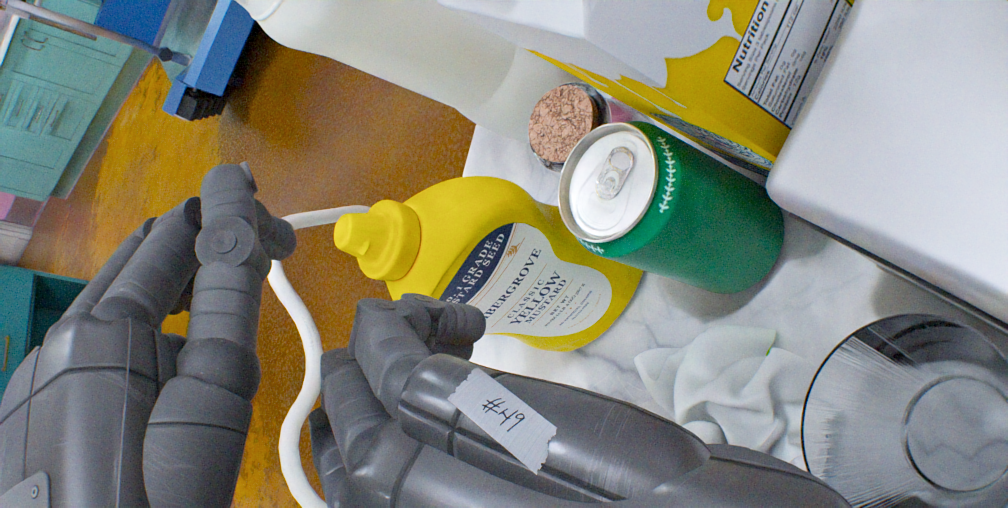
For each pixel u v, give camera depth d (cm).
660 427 13.7
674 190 32.3
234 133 304.8
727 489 12.4
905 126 21.5
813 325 37.8
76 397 16.7
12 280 281.2
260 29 308.9
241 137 297.9
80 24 269.2
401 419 15.3
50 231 590.5
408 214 37.1
